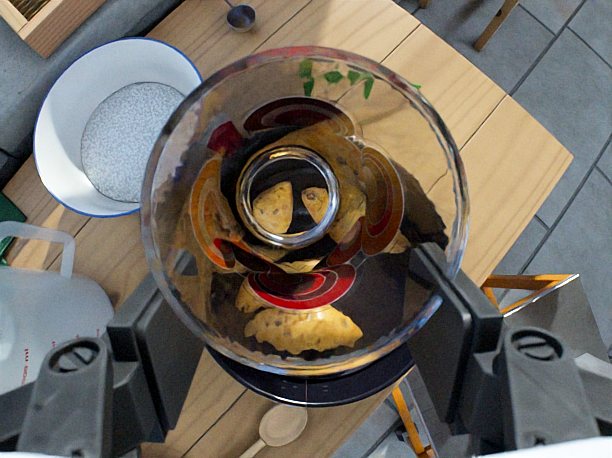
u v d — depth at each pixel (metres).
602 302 1.130
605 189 1.183
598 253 1.153
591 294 1.134
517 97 1.226
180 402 0.081
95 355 0.061
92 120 0.400
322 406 0.315
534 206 0.420
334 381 0.376
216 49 0.446
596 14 1.286
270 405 0.390
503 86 1.231
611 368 0.492
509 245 0.414
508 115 0.436
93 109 0.403
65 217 0.417
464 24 1.264
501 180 0.424
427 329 0.087
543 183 0.424
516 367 0.054
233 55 0.445
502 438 0.061
